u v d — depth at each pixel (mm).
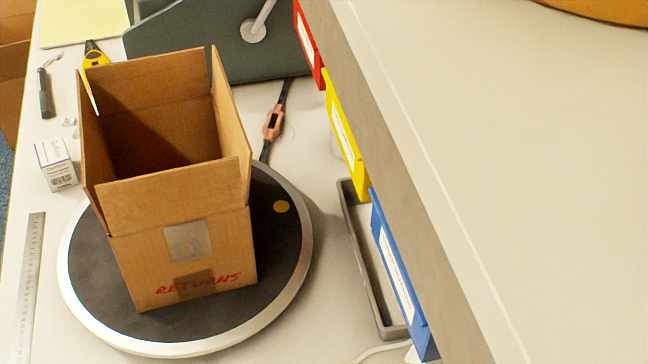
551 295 168
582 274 172
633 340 158
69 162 955
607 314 164
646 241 180
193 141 888
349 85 311
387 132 260
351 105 314
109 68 763
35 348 797
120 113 815
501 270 173
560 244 179
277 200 926
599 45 248
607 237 181
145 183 639
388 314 830
